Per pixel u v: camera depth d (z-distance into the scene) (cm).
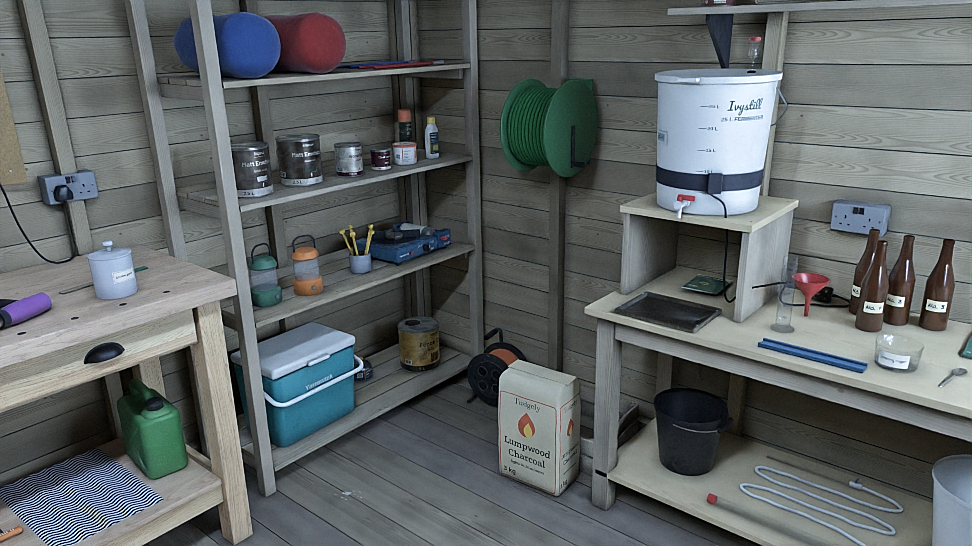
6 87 218.7
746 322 214.6
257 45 225.8
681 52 249.5
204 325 213.2
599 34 267.8
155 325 203.0
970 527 186.5
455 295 354.7
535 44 287.0
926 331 206.1
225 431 226.0
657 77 214.2
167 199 251.9
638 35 258.1
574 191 293.1
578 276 302.9
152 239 261.0
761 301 225.0
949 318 218.2
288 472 275.3
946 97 204.4
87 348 190.2
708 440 236.4
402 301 365.2
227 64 224.8
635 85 263.7
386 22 322.6
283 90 289.6
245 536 240.2
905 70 209.0
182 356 278.9
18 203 226.9
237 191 240.3
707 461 240.8
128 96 245.3
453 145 329.6
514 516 247.8
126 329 197.0
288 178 256.9
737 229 206.3
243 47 222.5
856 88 218.1
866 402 184.0
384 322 358.4
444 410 316.6
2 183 216.9
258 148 238.1
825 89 223.5
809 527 217.5
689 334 207.2
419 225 323.6
